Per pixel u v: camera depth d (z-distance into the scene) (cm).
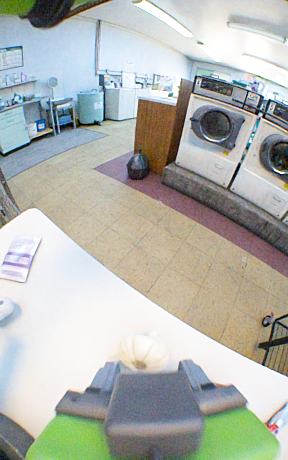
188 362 10.4
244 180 145.7
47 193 166.0
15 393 10.9
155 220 155.0
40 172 194.4
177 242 140.8
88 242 130.6
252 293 114.0
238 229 161.0
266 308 105.3
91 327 19.3
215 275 123.0
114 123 375.5
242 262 133.6
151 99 148.4
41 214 31.2
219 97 110.2
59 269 24.1
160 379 5.3
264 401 12.4
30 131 247.8
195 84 112.9
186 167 177.8
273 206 139.8
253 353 82.5
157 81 497.9
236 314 102.3
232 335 92.1
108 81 308.6
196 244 141.6
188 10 131.0
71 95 306.6
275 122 95.0
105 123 371.8
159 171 206.8
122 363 16.8
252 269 129.4
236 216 162.2
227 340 89.8
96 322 19.9
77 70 268.4
